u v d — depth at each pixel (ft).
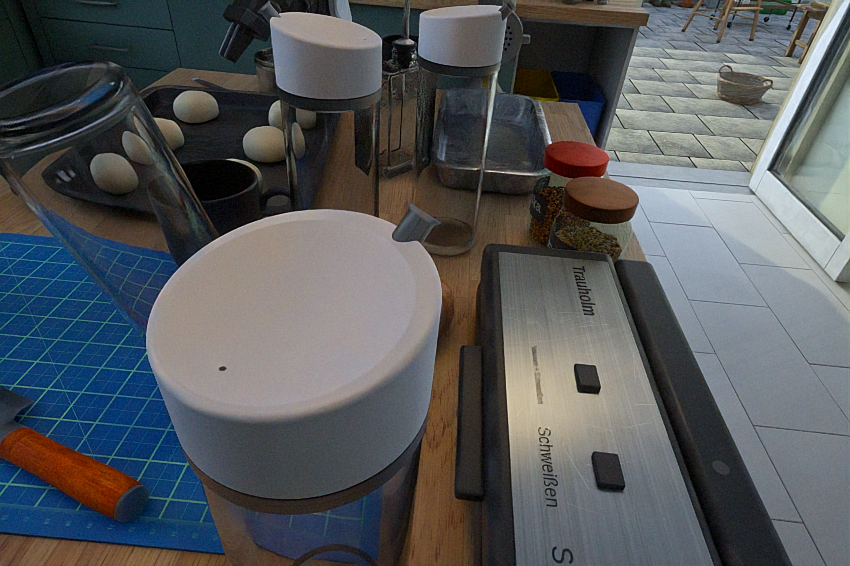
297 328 0.464
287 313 0.478
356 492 0.467
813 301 6.969
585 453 0.983
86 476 1.060
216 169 1.680
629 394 1.106
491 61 1.531
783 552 0.880
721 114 12.777
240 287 0.494
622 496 0.919
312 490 0.441
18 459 1.113
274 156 2.406
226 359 0.432
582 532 0.863
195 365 0.422
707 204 9.003
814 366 5.998
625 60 6.477
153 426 1.263
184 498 1.125
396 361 0.408
